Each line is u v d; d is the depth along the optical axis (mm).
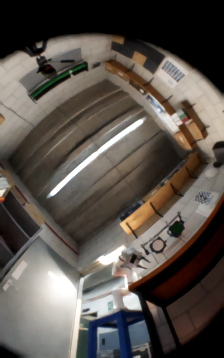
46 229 2269
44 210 2700
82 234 2928
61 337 557
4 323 318
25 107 1418
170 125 1559
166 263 419
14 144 2185
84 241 2900
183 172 1561
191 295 412
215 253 409
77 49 525
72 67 1008
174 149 2295
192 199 1215
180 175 1578
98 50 647
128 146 2368
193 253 353
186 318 268
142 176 2532
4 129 1491
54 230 2498
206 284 367
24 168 2528
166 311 433
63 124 2223
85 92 1988
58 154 2448
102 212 2769
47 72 305
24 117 1663
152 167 2466
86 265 1874
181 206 1341
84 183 2609
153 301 431
